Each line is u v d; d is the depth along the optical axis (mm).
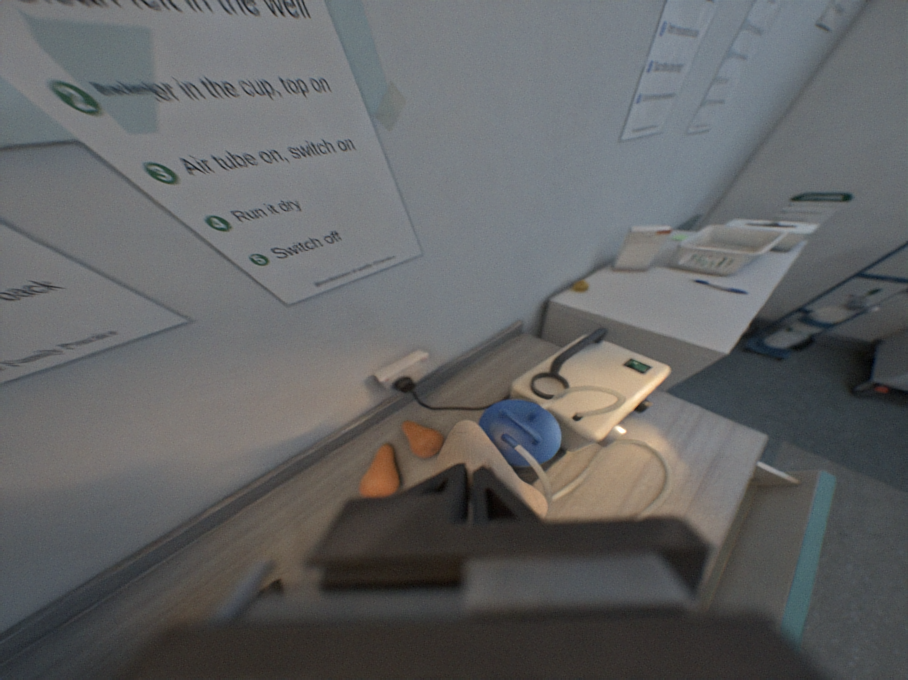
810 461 1024
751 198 1274
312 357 330
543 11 239
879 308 1050
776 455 1057
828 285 1312
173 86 143
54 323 172
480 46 225
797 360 1424
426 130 242
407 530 53
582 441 336
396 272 327
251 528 404
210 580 357
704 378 1406
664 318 565
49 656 316
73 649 319
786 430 1132
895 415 1124
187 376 249
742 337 1618
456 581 50
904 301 1182
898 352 1147
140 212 166
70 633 331
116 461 259
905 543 810
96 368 202
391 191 256
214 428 306
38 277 156
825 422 1138
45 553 274
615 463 413
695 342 494
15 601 289
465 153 281
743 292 598
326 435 466
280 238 222
